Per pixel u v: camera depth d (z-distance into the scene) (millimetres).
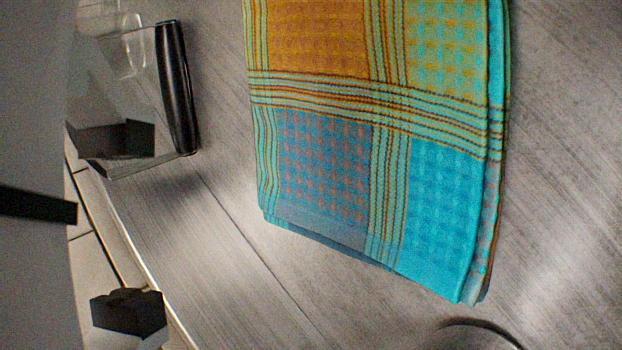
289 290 339
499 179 151
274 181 264
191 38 322
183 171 390
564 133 135
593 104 121
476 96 142
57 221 54
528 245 162
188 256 332
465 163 160
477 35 132
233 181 345
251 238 357
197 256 335
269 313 323
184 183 381
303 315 331
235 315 311
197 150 371
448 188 172
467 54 140
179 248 334
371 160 202
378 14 166
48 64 52
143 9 384
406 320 241
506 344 174
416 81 166
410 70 166
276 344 306
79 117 88
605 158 123
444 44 148
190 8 308
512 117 150
